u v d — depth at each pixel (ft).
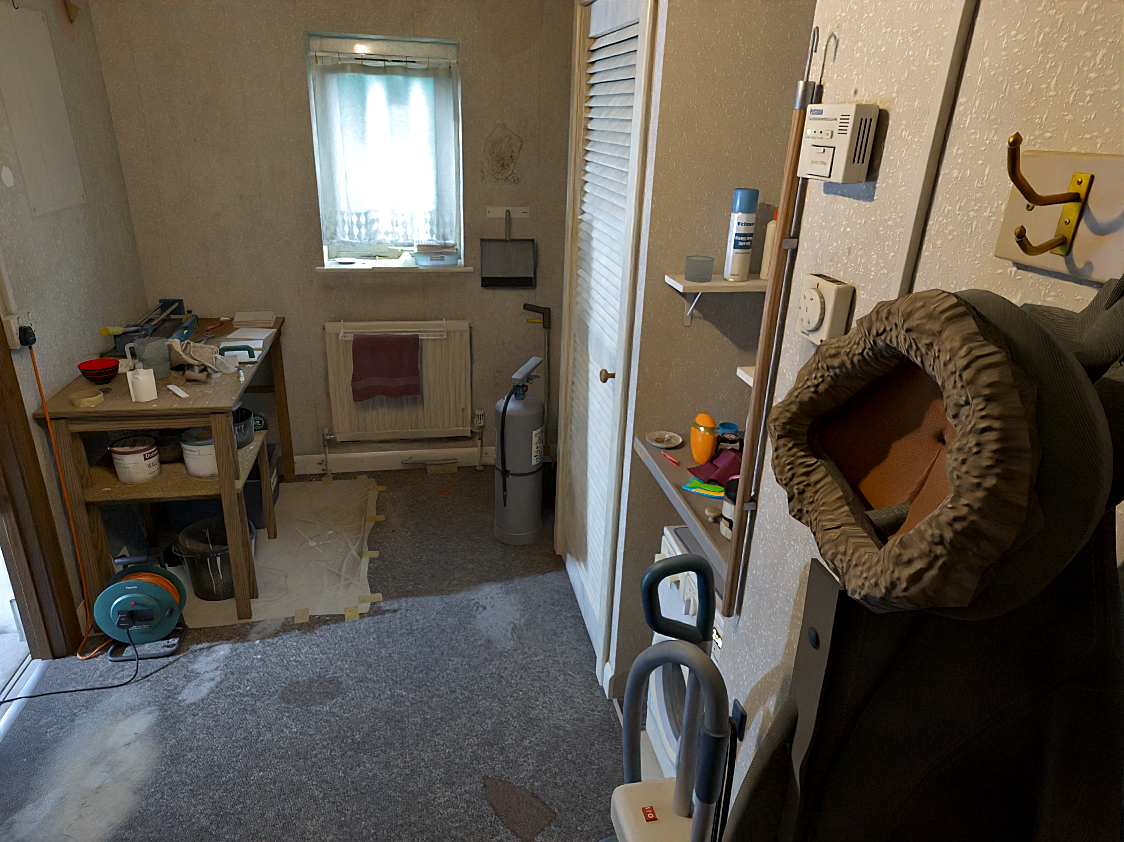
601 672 7.727
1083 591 1.697
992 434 1.376
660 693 6.394
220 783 6.586
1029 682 1.856
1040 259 2.170
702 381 6.439
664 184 5.738
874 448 1.915
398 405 11.754
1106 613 1.675
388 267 10.991
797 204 3.599
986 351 1.422
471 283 11.424
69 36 8.742
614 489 6.919
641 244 6.056
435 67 10.810
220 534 9.367
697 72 5.474
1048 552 1.383
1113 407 1.596
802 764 1.973
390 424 11.875
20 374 7.288
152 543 9.950
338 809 6.368
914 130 2.766
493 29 10.179
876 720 1.945
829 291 3.182
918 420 1.805
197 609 8.785
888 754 1.960
